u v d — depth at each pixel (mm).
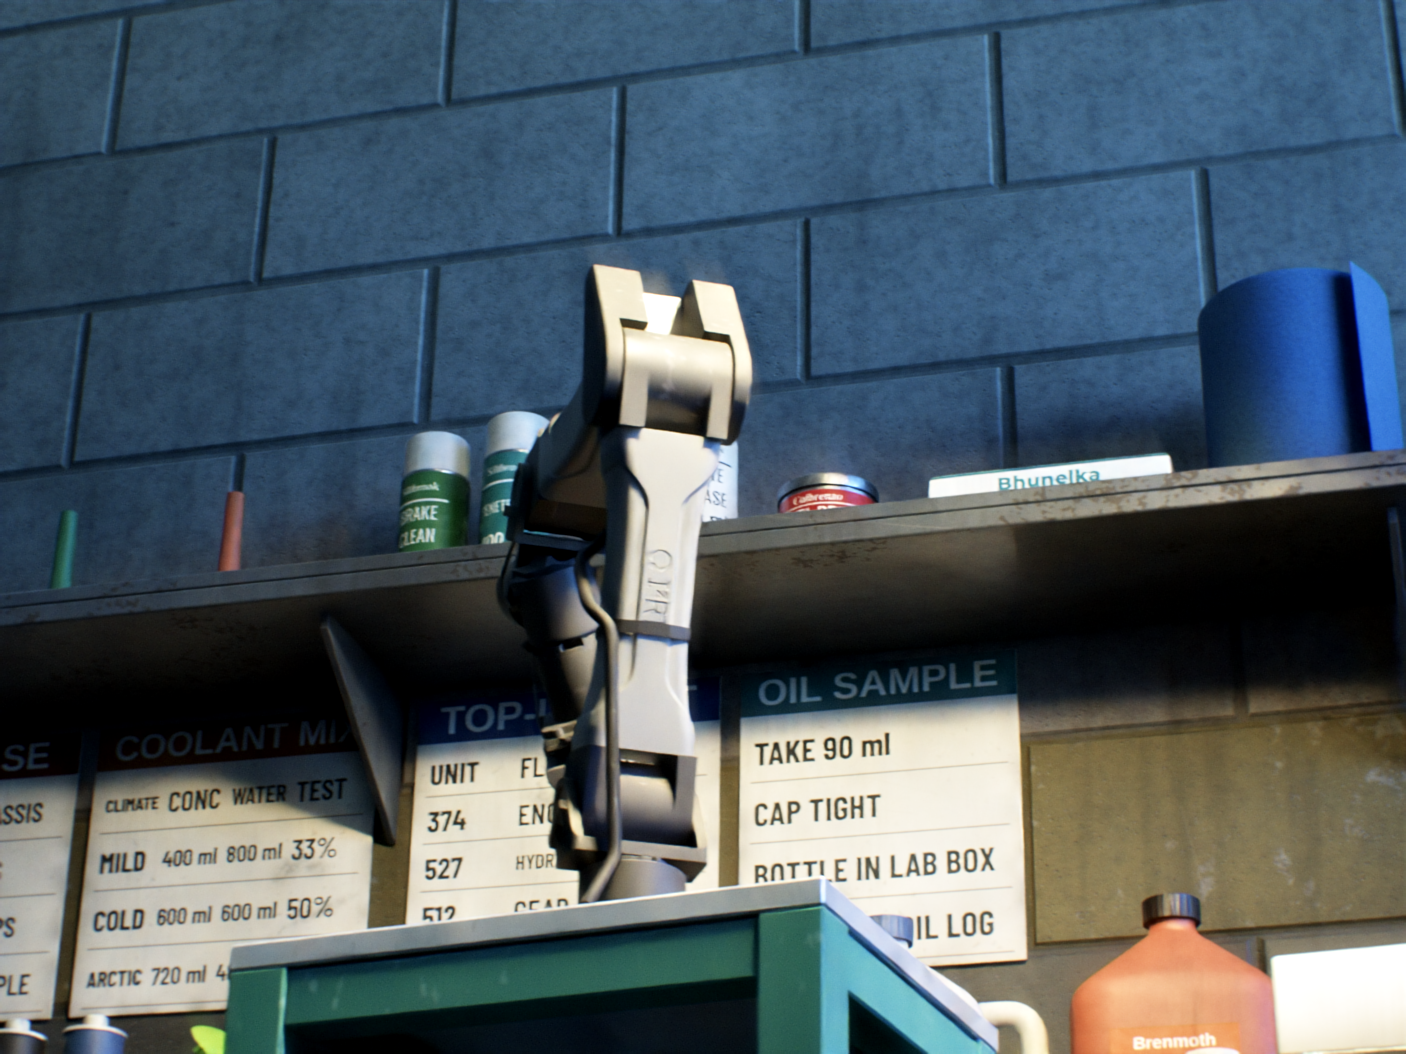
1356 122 2732
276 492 2879
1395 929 2379
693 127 2940
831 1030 1383
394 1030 1500
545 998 1444
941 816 2527
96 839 2750
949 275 2778
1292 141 2742
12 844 2773
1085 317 2716
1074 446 2660
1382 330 2441
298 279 2995
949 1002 1572
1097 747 2521
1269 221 2709
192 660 2664
